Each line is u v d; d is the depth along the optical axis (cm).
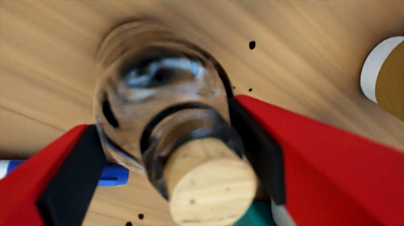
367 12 16.7
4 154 13.0
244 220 18.2
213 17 13.7
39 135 13.1
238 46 14.8
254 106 6.2
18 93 12.2
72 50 12.2
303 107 18.0
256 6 14.2
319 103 18.3
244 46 14.9
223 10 13.8
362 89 18.6
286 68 16.3
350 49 17.4
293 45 15.9
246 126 5.8
